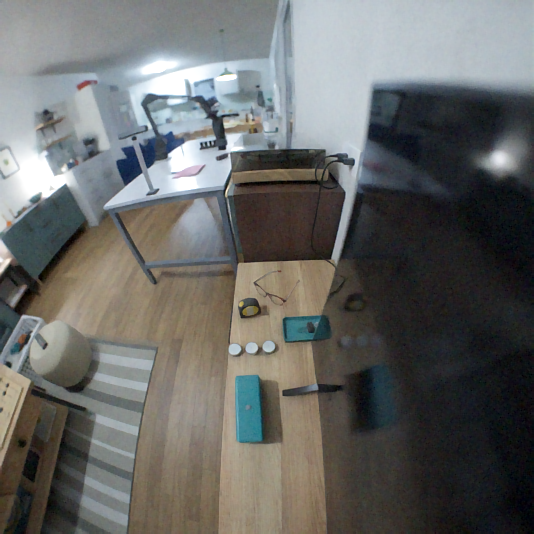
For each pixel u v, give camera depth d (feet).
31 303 4.604
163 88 12.781
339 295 0.992
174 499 1.789
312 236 2.484
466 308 0.248
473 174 0.202
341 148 2.019
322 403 1.276
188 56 8.875
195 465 2.217
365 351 0.675
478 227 0.214
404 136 0.358
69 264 5.888
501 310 0.174
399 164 0.408
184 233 6.350
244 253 2.819
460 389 0.232
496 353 0.173
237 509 0.945
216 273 4.987
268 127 3.288
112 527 1.242
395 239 0.481
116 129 7.647
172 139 8.400
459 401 0.227
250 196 2.173
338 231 2.503
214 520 1.603
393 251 0.496
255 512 0.926
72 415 2.485
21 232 4.034
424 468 0.251
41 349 2.356
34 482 1.160
